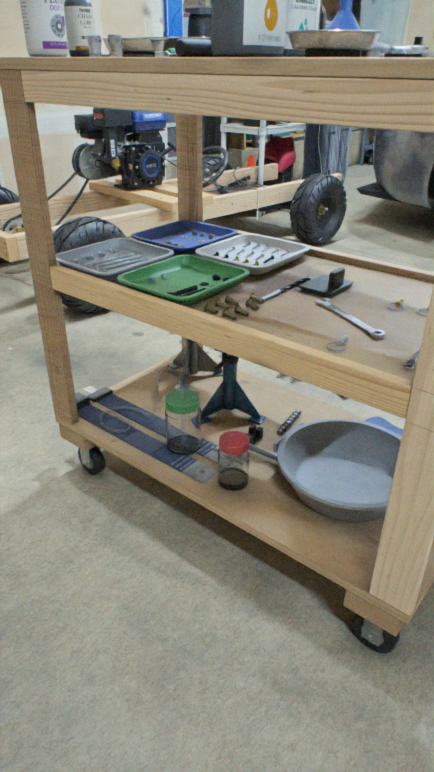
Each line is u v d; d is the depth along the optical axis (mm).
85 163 2547
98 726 829
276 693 874
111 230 2065
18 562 1099
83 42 945
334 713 848
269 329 843
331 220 2986
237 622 984
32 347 1921
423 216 3593
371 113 573
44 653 931
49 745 806
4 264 2699
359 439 1124
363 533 950
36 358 1851
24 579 1063
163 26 3268
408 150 2875
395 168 2980
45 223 1014
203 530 1177
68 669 907
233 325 821
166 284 1002
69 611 1002
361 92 571
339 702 862
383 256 2847
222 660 922
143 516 1212
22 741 810
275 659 924
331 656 929
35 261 1072
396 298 957
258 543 1146
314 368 746
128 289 947
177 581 1061
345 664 917
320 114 607
